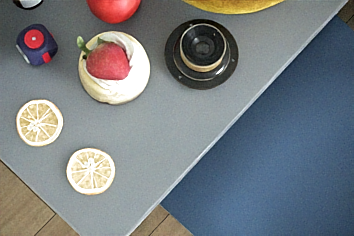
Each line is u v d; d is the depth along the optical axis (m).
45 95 0.763
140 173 0.746
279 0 0.740
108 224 0.733
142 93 0.767
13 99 0.761
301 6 0.796
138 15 0.788
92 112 0.761
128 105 0.763
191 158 0.752
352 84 1.076
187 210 1.015
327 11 0.796
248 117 1.063
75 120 0.758
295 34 0.788
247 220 1.024
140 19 0.787
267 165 1.050
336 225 1.027
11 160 0.746
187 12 0.791
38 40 0.738
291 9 0.795
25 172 0.743
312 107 1.071
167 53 0.763
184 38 0.738
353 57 1.080
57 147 0.750
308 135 1.064
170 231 1.464
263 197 1.037
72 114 0.759
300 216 1.030
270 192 1.039
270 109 1.068
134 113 0.762
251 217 1.025
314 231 1.023
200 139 0.757
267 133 1.061
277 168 1.051
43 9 0.787
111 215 0.735
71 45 0.778
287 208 1.033
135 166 0.748
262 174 1.046
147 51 0.779
